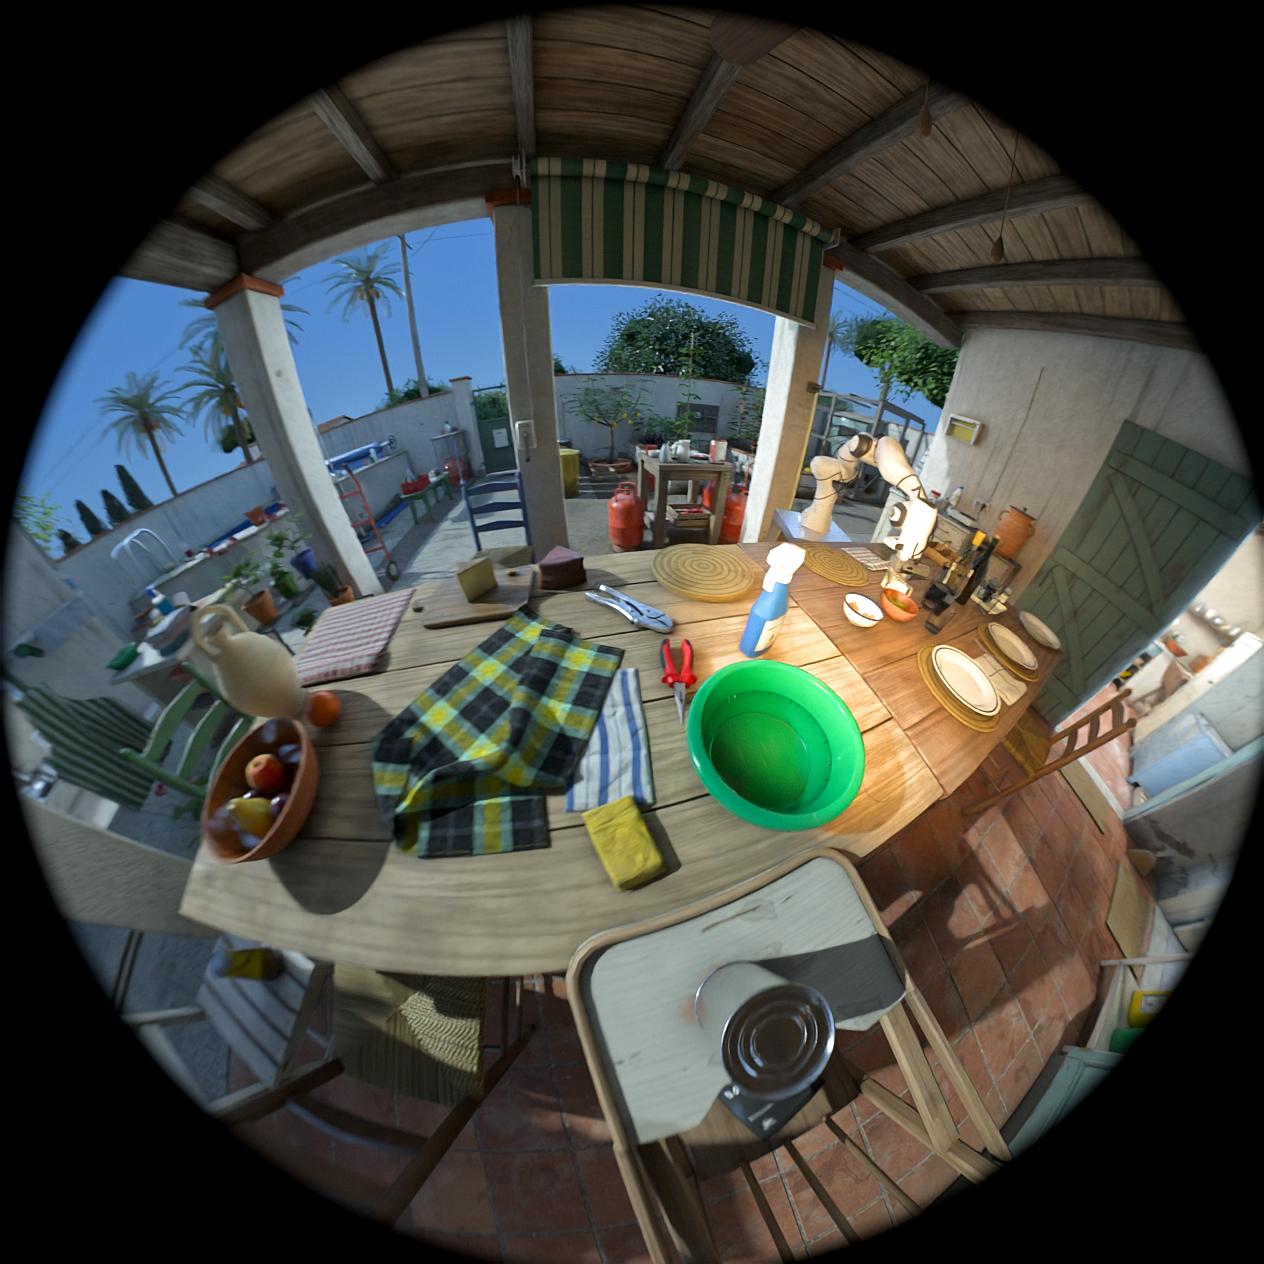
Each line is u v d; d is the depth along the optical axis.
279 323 0.477
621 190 0.493
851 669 0.573
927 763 0.399
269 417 0.683
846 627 0.678
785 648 0.619
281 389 0.660
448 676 0.540
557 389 4.291
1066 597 0.890
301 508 1.068
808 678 0.417
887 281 0.805
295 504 1.036
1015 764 0.763
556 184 0.432
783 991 0.139
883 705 0.508
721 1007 0.149
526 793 0.389
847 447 0.975
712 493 2.592
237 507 2.417
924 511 0.602
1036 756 0.588
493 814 0.361
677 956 0.234
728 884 0.305
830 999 0.172
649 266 0.786
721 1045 0.110
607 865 0.314
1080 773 0.746
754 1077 0.088
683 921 0.265
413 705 0.484
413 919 0.239
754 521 2.091
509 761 0.377
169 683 0.605
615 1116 0.093
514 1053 0.320
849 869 0.281
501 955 0.230
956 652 0.573
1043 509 0.976
